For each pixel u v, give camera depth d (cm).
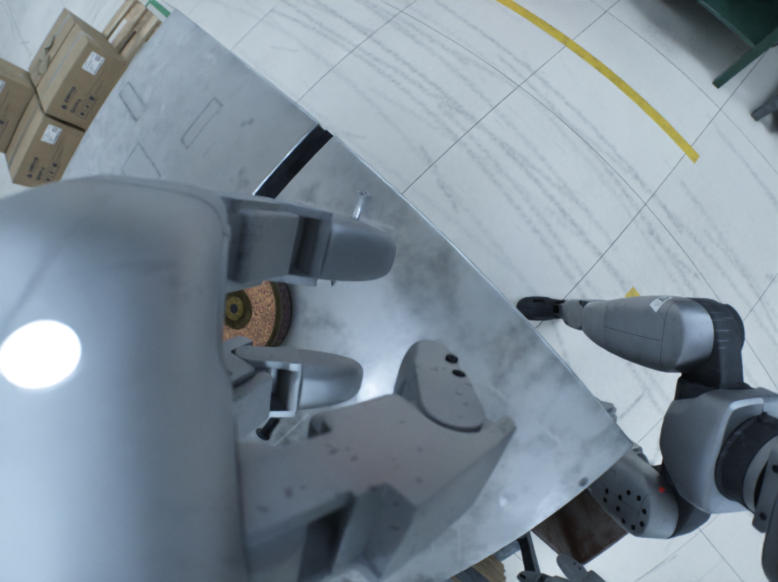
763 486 16.1
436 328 27.5
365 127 105.9
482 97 98.4
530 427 26.0
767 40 56.0
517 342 26.3
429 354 9.3
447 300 27.3
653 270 88.6
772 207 77.5
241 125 31.1
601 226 92.1
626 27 86.6
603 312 43.5
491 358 26.7
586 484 24.9
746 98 77.9
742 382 25.3
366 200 28.5
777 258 77.5
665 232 87.4
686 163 84.8
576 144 92.9
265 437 29.6
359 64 106.3
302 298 29.7
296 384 12.2
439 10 100.3
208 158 32.0
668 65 84.1
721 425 21.2
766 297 78.8
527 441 26.1
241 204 7.7
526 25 94.3
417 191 102.9
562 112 93.4
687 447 24.3
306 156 31.5
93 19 146.1
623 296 90.9
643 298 35.3
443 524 5.5
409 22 102.6
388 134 104.5
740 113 78.8
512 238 97.7
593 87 90.7
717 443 21.2
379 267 12.4
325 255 10.9
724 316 26.2
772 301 78.2
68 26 97.0
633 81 87.5
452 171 100.8
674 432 26.9
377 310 28.4
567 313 71.3
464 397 7.0
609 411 57.2
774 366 77.9
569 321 69.7
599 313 44.9
